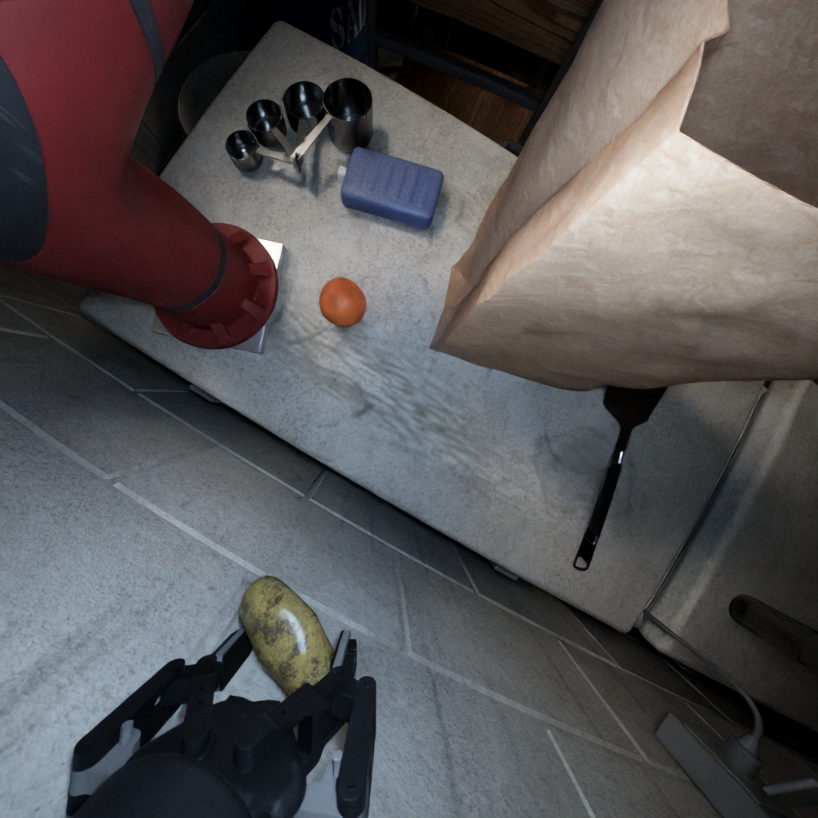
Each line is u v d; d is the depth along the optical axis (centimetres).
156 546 22.7
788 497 44.8
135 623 16.7
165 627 17.6
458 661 29.8
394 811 14.6
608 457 43.1
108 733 9.8
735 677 44.5
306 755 11.3
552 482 42.7
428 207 38.2
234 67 93.2
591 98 12.7
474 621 39.2
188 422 46.8
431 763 18.3
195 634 18.3
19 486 19.8
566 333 21.8
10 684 11.0
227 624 20.5
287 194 40.8
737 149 15.8
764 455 45.8
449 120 41.9
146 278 22.3
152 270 22.0
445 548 60.2
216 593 22.1
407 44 54.8
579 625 59.3
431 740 20.0
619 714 35.1
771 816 23.3
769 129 14.1
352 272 41.3
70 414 30.6
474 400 42.1
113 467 27.6
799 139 14.0
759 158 15.9
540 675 34.9
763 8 10.1
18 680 11.3
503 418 42.3
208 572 23.4
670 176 7.2
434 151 41.8
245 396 40.6
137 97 11.7
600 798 21.6
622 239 10.0
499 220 23.7
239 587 24.0
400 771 16.9
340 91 37.2
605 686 40.4
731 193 7.0
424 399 41.8
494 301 19.0
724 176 6.7
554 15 43.3
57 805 9.0
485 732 22.9
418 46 54.9
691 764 29.4
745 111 13.8
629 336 18.7
